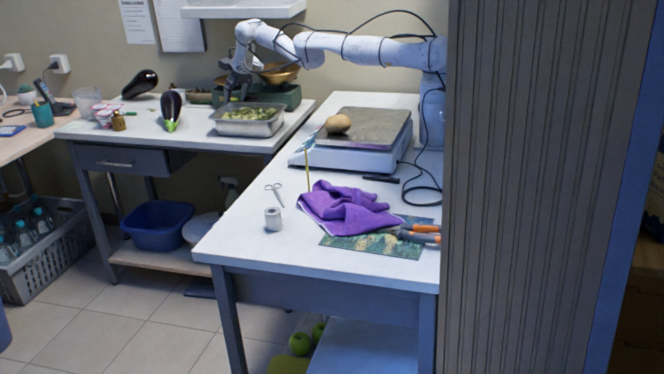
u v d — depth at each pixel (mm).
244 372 1544
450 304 894
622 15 632
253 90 2312
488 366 933
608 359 852
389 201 1493
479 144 752
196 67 2532
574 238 775
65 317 2469
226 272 1388
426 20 2144
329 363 1544
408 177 1609
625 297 1748
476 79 717
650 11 622
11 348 2315
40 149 3054
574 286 810
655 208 1067
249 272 1351
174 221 2761
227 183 2790
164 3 2415
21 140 2306
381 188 1560
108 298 2570
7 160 2163
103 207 3122
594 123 695
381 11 2177
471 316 889
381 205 1437
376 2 2167
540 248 797
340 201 1446
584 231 766
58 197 2951
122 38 2574
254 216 1467
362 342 1608
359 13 2205
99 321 2431
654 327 1767
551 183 748
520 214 787
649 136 684
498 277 842
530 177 752
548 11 652
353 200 1445
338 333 1646
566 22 651
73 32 2637
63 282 2701
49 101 2524
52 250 2658
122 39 2577
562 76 681
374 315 1342
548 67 680
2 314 2278
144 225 2738
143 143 2156
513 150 742
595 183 736
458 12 682
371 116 1765
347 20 2232
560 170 741
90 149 2290
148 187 2854
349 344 1604
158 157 2206
